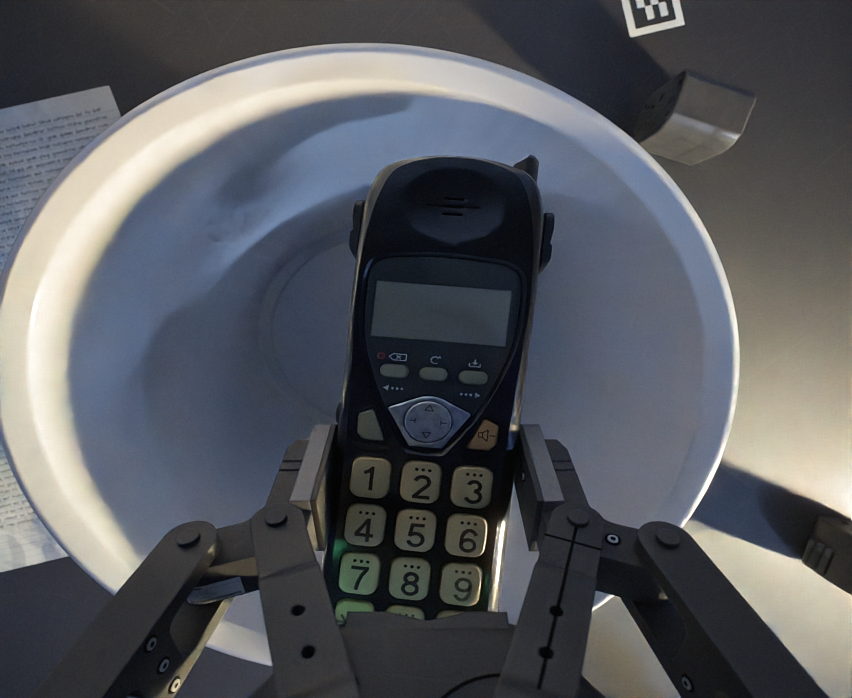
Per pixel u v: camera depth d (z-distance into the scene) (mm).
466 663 95
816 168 455
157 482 256
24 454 198
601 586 126
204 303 334
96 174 183
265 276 421
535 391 381
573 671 88
